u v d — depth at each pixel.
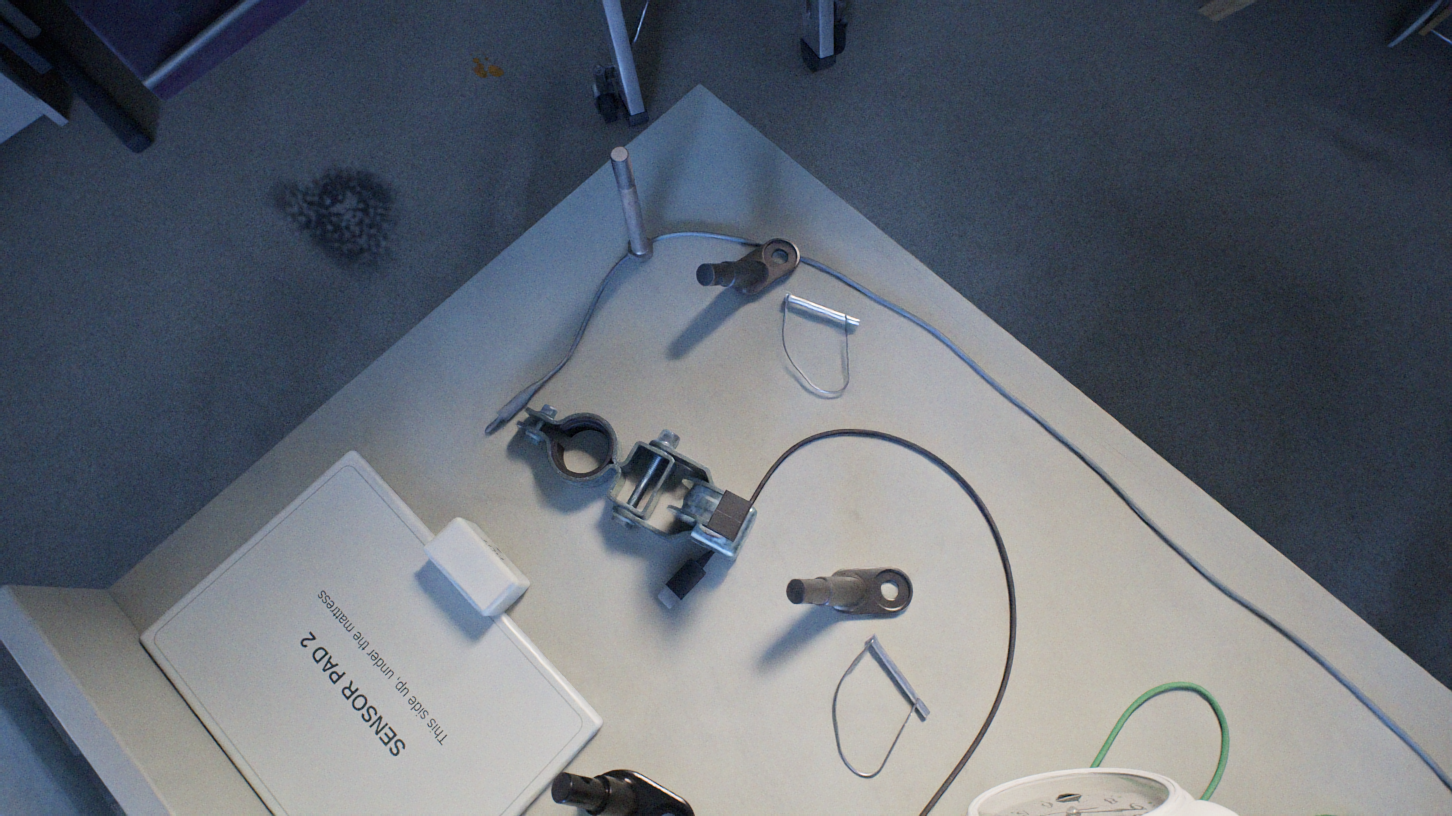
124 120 1.404
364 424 0.503
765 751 0.444
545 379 0.508
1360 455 1.260
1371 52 1.509
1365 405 1.287
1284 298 1.346
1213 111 1.465
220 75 1.477
